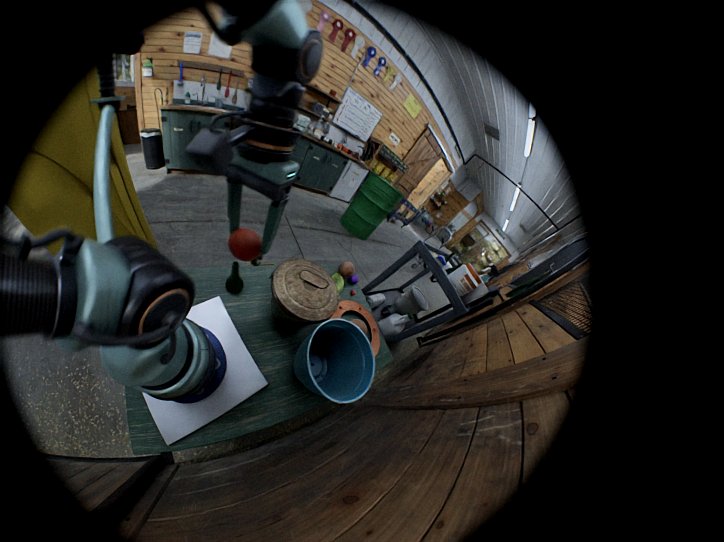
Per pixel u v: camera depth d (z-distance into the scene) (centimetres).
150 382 10.4
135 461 31.3
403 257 79.2
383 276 93.6
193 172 168.3
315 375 40.5
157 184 134.0
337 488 25.5
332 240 187.5
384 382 100.4
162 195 127.5
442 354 89.6
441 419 33.3
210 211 138.8
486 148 174.0
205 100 115.3
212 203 146.5
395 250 266.0
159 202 121.0
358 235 218.2
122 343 5.6
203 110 101.8
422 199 413.2
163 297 8.6
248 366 35.7
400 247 291.0
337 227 213.6
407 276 227.9
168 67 60.3
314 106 150.3
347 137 212.9
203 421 25.4
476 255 914.5
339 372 39.0
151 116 101.7
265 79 6.6
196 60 66.6
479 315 93.3
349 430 55.9
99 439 30.6
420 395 53.8
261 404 33.0
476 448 15.5
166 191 132.8
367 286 106.6
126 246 7.9
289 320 40.4
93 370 45.2
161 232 105.5
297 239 161.7
